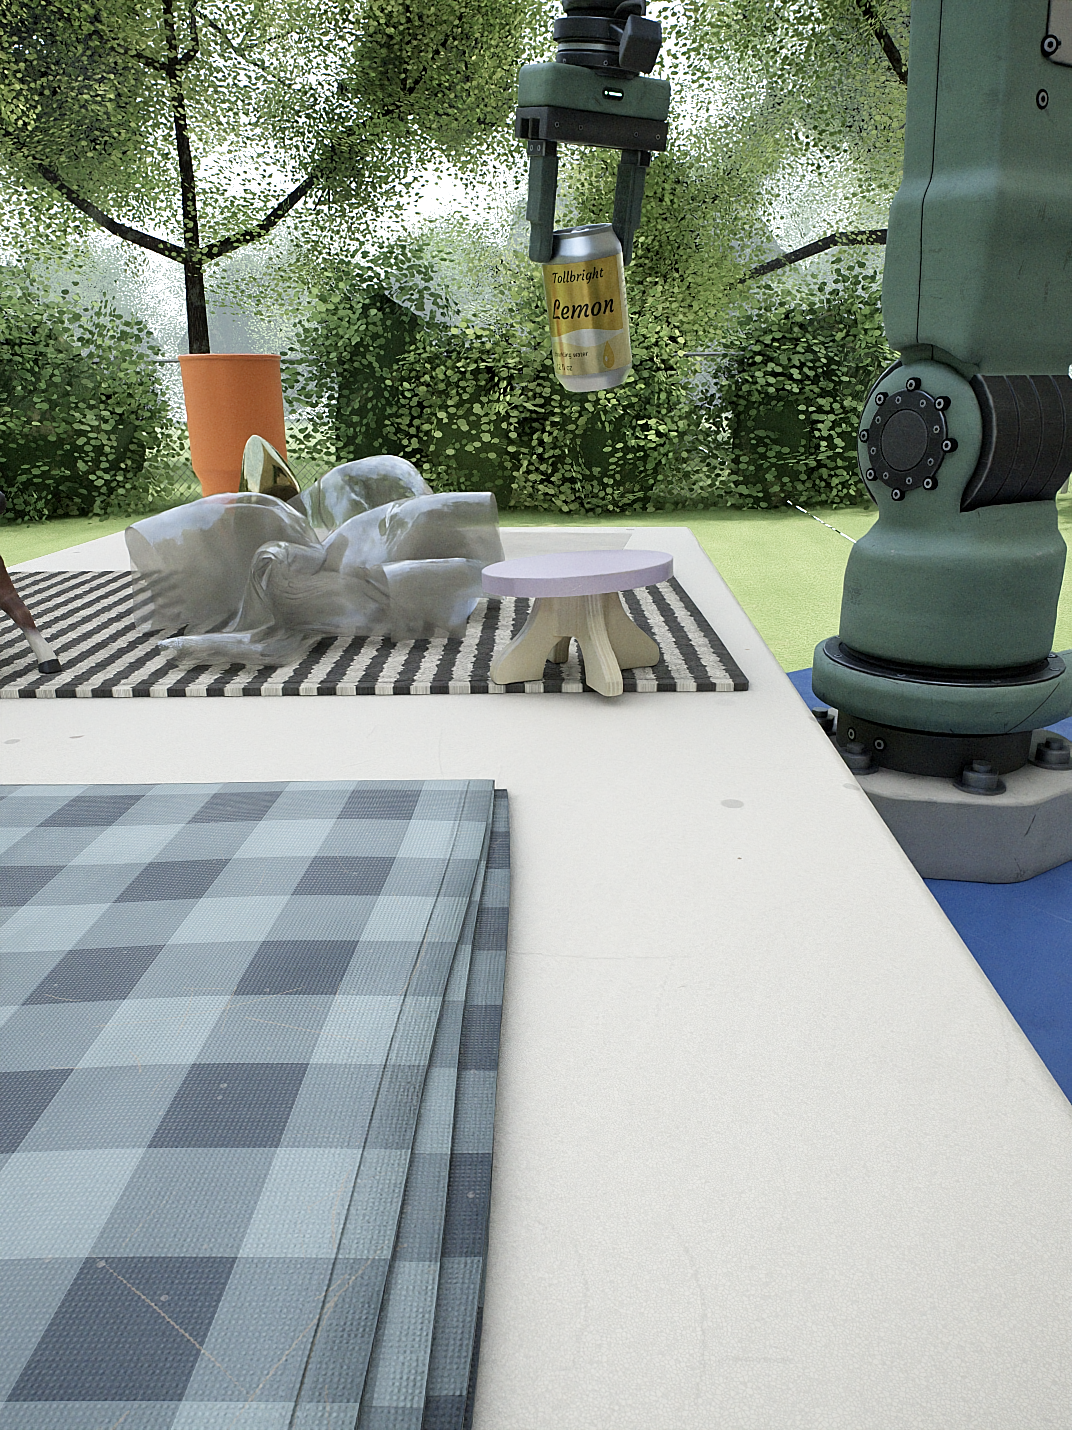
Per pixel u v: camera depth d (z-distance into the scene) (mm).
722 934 280
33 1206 179
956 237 472
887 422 526
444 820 336
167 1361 149
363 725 455
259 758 417
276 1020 229
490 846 325
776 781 387
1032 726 523
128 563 882
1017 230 465
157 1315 157
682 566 837
